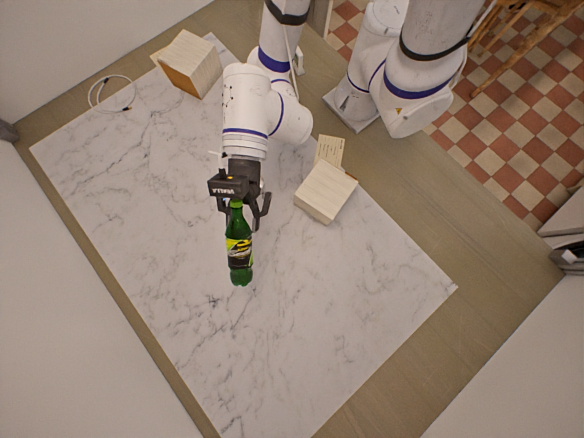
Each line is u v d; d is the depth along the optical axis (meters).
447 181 0.747
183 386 0.620
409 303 0.665
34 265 0.536
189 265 0.688
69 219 0.720
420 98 0.466
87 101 0.812
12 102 0.749
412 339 0.645
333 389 0.618
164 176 0.750
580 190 1.482
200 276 0.681
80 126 0.790
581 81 1.811
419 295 0.669
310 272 0.684
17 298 0.456
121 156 0.765
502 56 1.863
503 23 1.935
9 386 0.360
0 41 0.636
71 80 0.807
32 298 0.480
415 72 0.422
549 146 1.690
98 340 0.538
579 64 1.845
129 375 0.542
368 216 0.721
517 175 1.641
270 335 0.647
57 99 0.814
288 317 0.657
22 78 0.722
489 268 0.687
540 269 0.686
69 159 0.763
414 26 0.352
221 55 0.854
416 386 0.620
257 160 0.442
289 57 0.431
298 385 0.620
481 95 1.784
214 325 0.652
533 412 0.475
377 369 0.629
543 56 1.862
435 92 0.455
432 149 0.772
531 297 0.669
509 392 0.535
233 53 0.857
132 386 0.529
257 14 0.897
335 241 0.704
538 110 1.755
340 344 0.641
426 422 0.602
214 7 0.904
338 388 0.618
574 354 0.507
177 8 0.851
